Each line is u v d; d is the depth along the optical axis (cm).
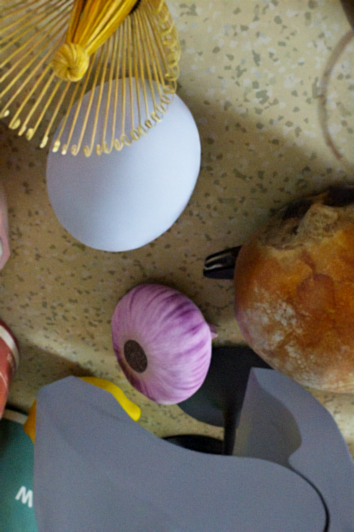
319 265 26.9
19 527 40.4
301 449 21.2
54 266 35.8
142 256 34.6
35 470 25.1
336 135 28.6
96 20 17.6
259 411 25.7
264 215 32.0
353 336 26.8
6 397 38.7
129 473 18.9
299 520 18.0
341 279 26.4
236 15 25.4
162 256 34.5
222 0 25.0
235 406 39.6
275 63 26.6
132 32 20.9
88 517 20.1
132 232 25.6
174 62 16.3
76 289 36.9
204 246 33.7
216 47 26.4
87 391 23.8
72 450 20.3
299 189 30.7
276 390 25.3
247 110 28.2
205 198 31.7
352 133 28.4
